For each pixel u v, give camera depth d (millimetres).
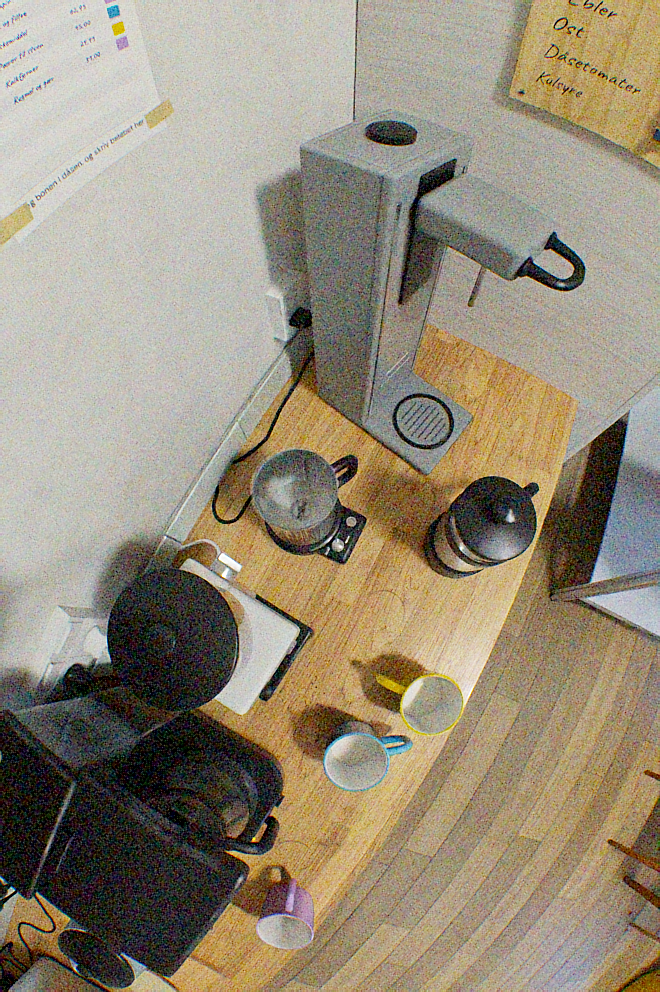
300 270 555
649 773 1183
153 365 379
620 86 209
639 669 1363
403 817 1220
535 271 274
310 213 337
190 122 230
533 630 1431
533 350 667
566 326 577
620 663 1376
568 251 285
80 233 217
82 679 407
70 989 263
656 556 1280
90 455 352
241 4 163
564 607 1454
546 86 258
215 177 299
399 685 488
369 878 1133
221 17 163
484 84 297
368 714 548
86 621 415
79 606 429
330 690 559
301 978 934
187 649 301
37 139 138
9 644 321
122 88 158
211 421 551
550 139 324
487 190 286
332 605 596
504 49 242
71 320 255
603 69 202
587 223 400
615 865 1071
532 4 169
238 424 612
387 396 660
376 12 248
